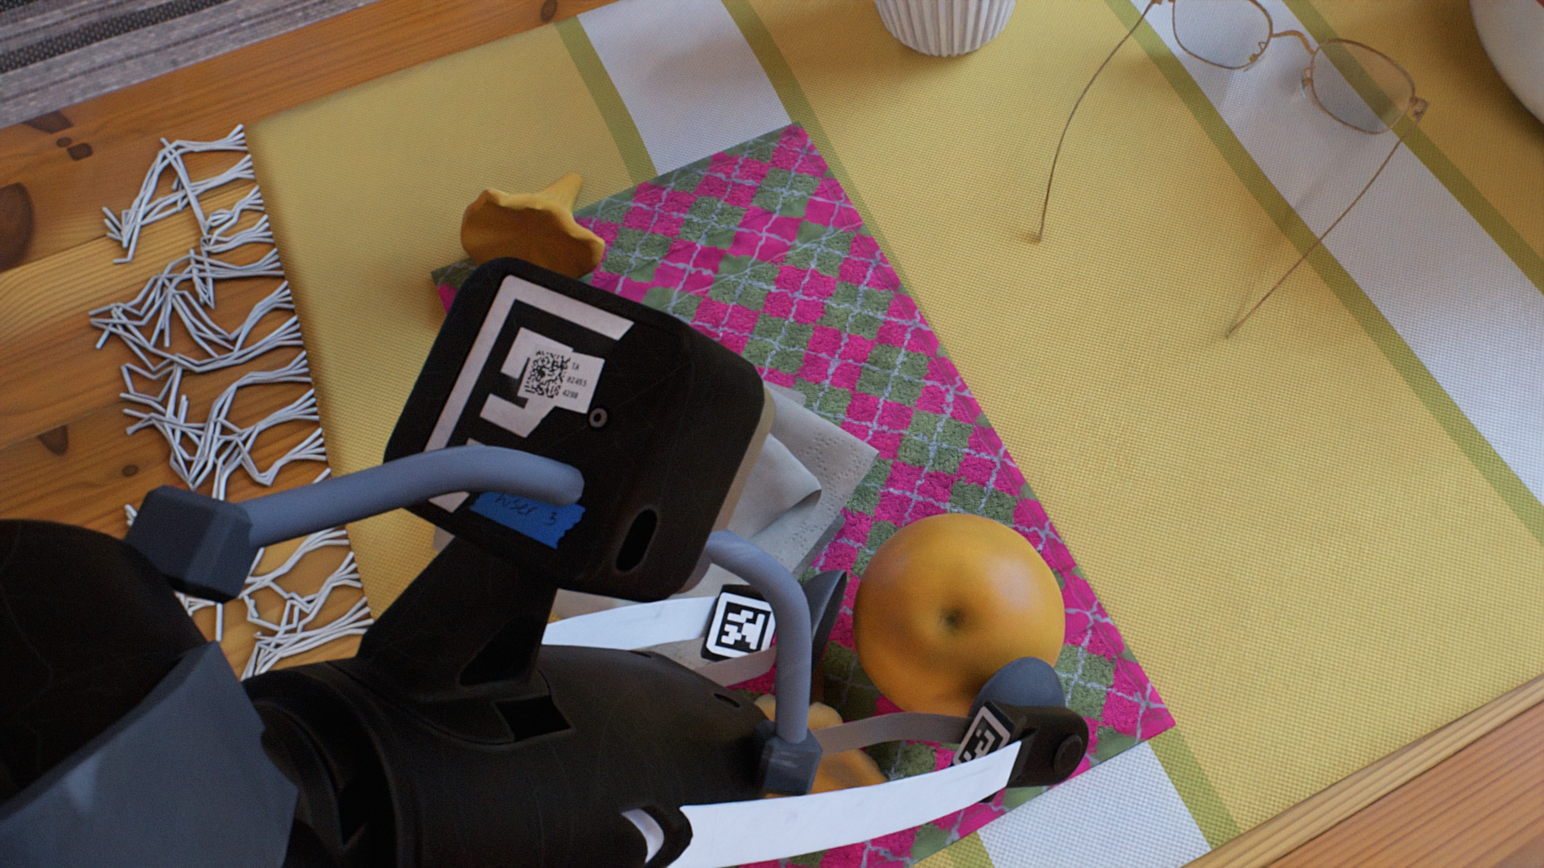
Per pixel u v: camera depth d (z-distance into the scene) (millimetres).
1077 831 385
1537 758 397
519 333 190
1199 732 400
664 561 187
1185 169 519
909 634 349
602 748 193
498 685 185
